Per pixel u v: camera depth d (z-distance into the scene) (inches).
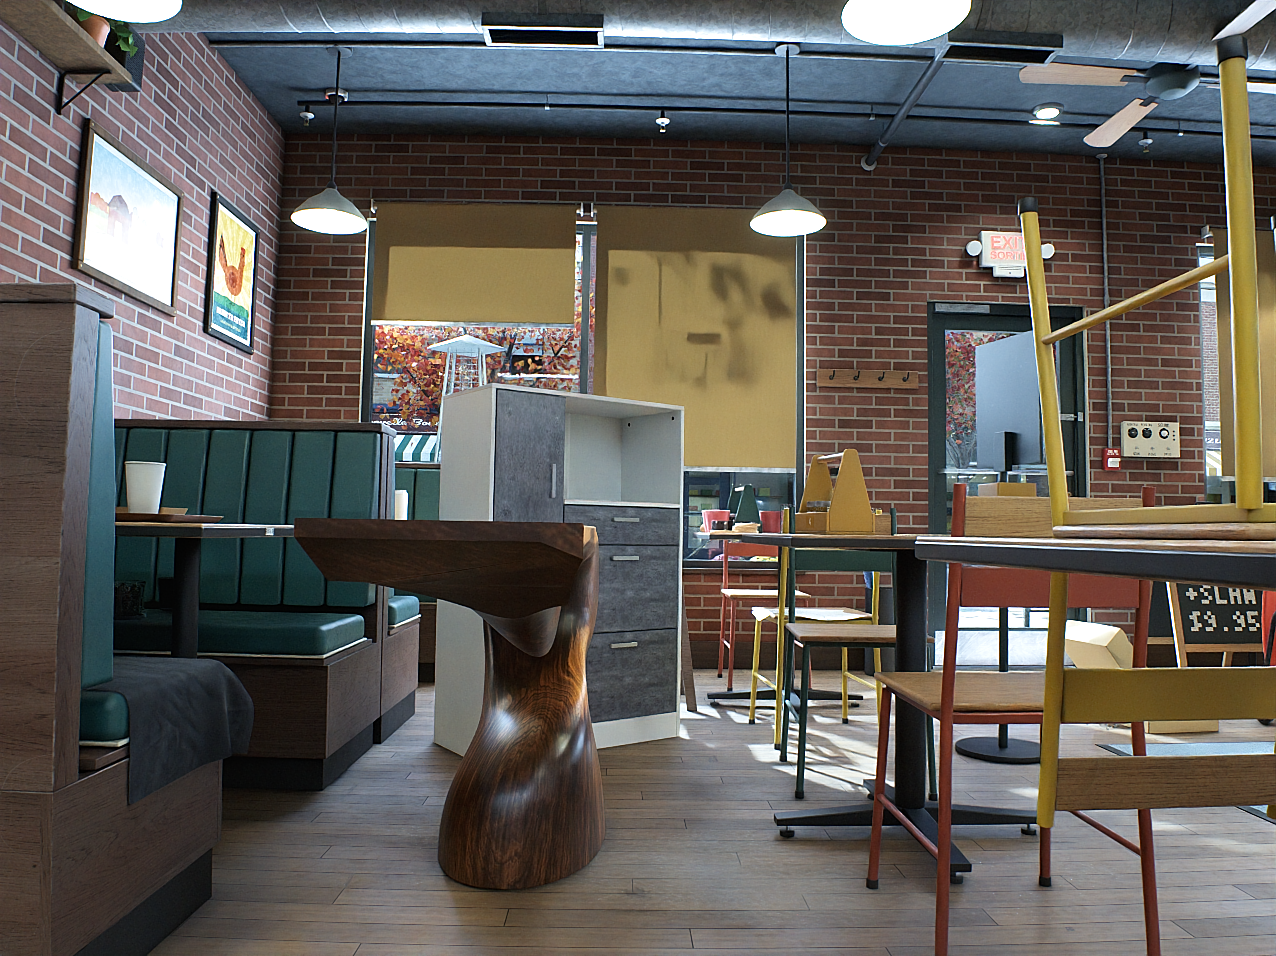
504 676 90.43
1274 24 125.53
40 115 113.70
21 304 50.59
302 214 162.97
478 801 74.61
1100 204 204.19
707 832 88.11
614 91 180.55
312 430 118.82
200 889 67.25
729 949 62.82
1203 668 45.82
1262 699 45.78
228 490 116.09
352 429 118.58
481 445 115.89
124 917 56.26
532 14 125.88
